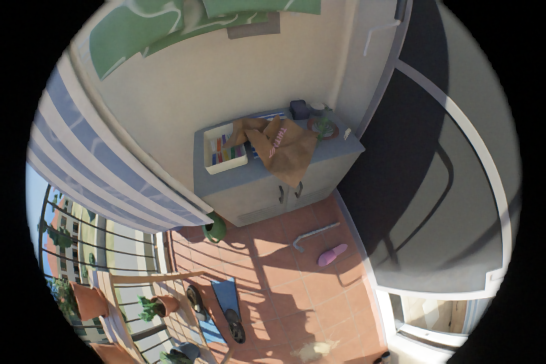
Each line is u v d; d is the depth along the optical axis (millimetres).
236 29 229
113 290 160
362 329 557
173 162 721
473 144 100
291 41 371
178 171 801
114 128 126
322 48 411
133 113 370
